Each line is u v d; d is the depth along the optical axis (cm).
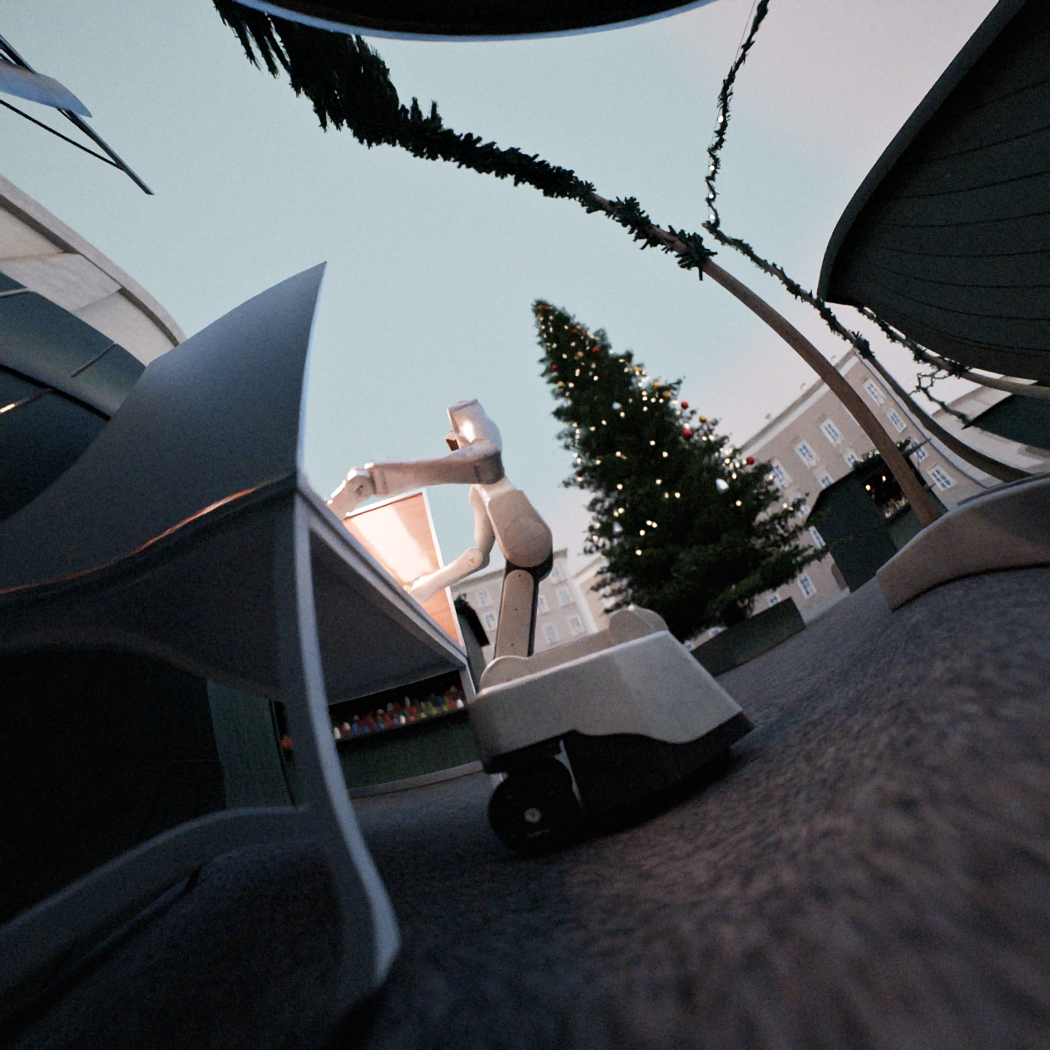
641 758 69.8
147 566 52.7
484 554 157.2
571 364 1055.3
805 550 807.7
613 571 729.0
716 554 629.1
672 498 668.8
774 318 174.7
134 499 59.9
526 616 107.0
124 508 58.9
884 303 198.1
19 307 88.8
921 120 166.1
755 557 679.6
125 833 74.5
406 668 166.9
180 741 91.7
